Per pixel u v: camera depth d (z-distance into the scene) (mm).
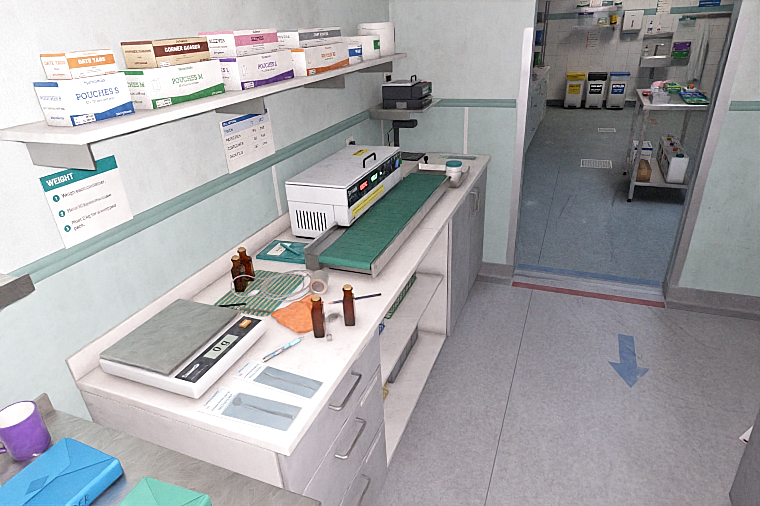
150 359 1202
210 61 1306
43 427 1017
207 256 1670
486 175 3064
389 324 2087
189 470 954
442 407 2291
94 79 1021
